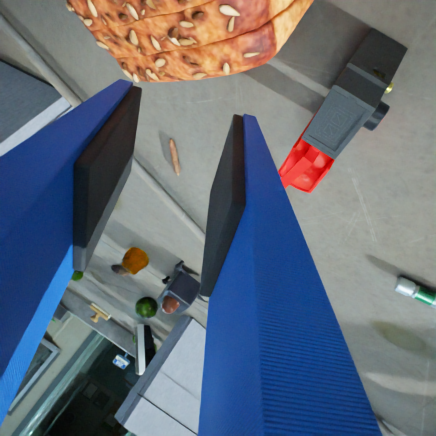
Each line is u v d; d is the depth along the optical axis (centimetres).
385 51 16.7
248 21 13.2
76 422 759.6
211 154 31.8
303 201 30.1
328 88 21.2
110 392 799.5
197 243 47.5
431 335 34.9
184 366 73.6
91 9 14.6
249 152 5.8
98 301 132.4
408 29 16.7
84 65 31.7
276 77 22.5
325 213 29.7
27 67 36.9
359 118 15.7
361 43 16.6
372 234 28.6
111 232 63.1
